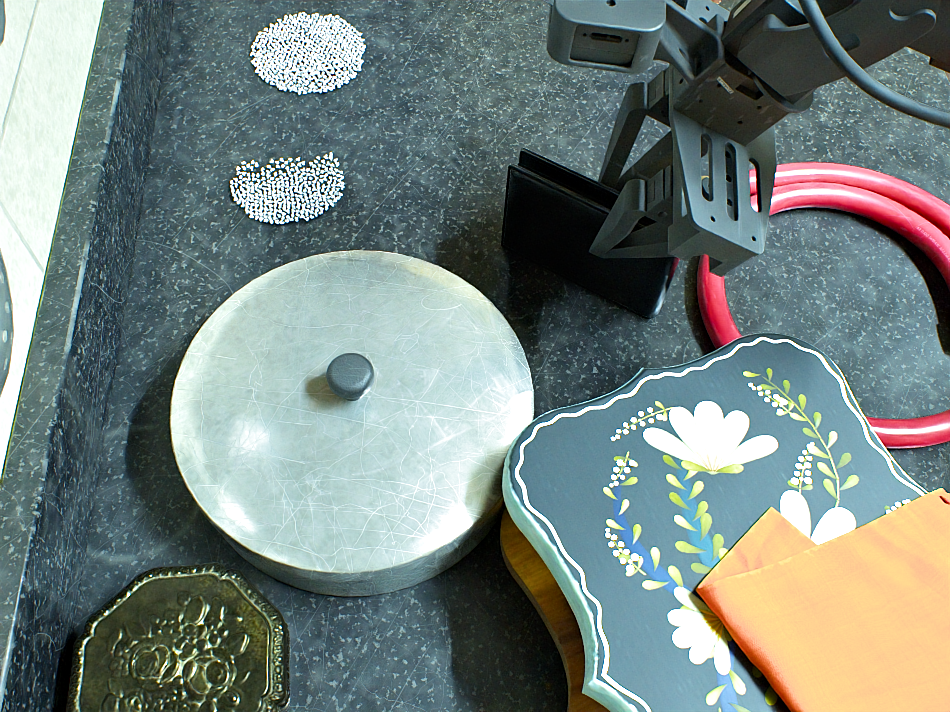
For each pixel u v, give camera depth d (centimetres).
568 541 41.4
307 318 50.5
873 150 65.6
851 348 57.2
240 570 49.0
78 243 50.6
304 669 46.6
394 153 63.9
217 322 50.4
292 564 44.0
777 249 60.9
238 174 62.0
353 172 62.9
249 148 63.7
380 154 63.8
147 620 44.1
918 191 61.6
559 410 45.0
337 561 44.1
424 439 47.1
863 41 37.4
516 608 48.5
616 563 40.8
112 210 54.8
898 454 53.7
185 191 61.6
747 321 58.0
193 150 63.4
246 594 45.1
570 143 64.9
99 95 56.2
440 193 62.3
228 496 45.3
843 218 62.4
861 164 64.9
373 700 46.0
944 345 57.6
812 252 60.9
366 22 70.3
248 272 58.5
